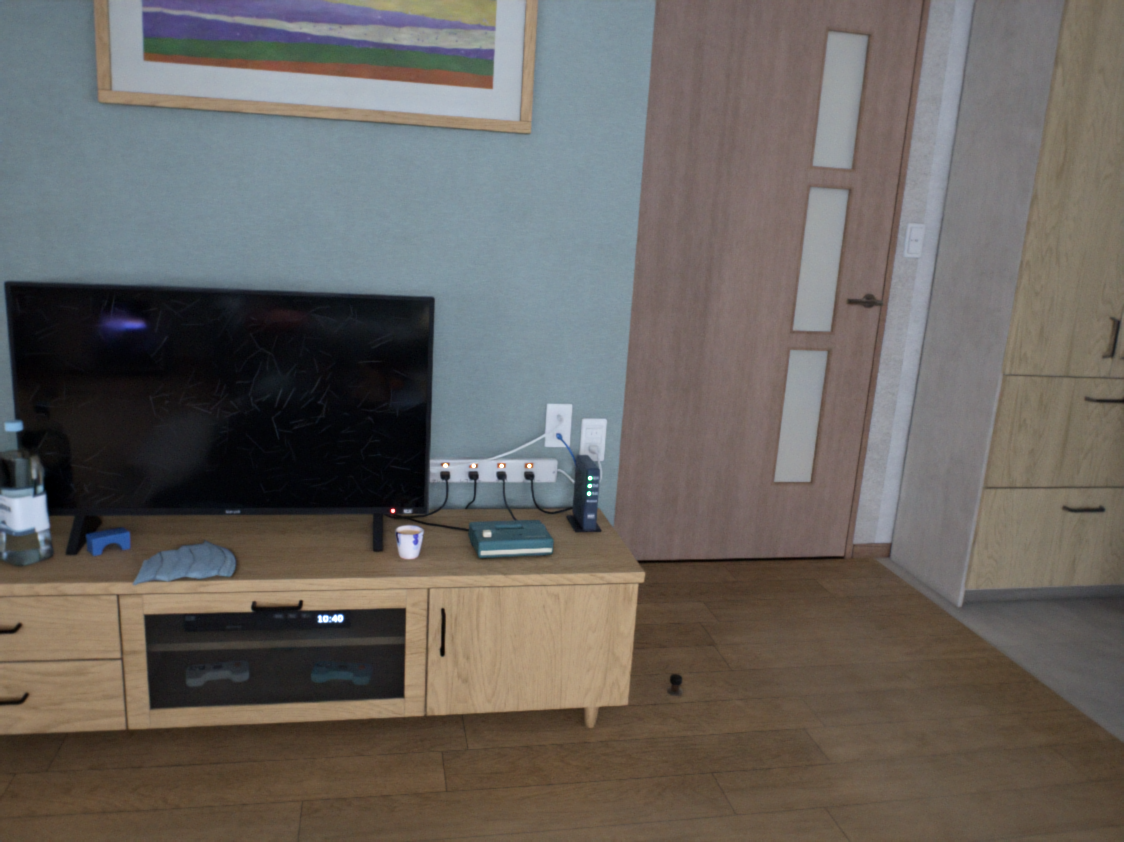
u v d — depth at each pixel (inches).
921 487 129.12
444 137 87.51
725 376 124.61
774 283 122.64
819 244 123.12
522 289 92.69
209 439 79.93
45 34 78.70
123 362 76.90
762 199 119.38
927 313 128.65
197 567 74.58
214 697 80.50
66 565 75.01
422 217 88.98
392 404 82.37
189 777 76.21
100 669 74.19
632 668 99.44
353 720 86.22
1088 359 114.22
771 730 89.01
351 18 82.86
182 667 85.09
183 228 84.93
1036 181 106.99
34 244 82.72
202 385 78.67
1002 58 112.79
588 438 97.88
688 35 112.26
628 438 124.07
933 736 89.56
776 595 120.99
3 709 73.42
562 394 96.32
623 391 97.58
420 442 83.77
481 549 81.57
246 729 83.58
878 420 131.38
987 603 122.48
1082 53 103.74
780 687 97.31
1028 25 108.18
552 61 87.71
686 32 112.12
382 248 88.96
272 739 82.34
